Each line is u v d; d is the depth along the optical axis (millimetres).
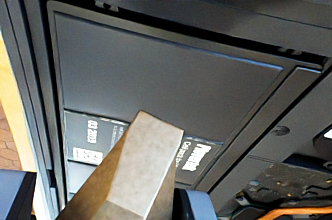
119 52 116
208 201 68
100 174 65
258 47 110
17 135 238
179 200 68
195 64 116
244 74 117
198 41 109
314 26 97
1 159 2289
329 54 105
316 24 96
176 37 108
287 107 133
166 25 108
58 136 174
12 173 61
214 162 178
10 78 183
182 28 108
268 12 95
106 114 151
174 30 107
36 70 129
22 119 218
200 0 94
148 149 67
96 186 64
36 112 152
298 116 132
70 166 205
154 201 63
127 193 62
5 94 196
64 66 127
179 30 107
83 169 207
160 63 118
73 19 107
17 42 116
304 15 94
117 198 62
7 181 59
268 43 104
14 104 204
